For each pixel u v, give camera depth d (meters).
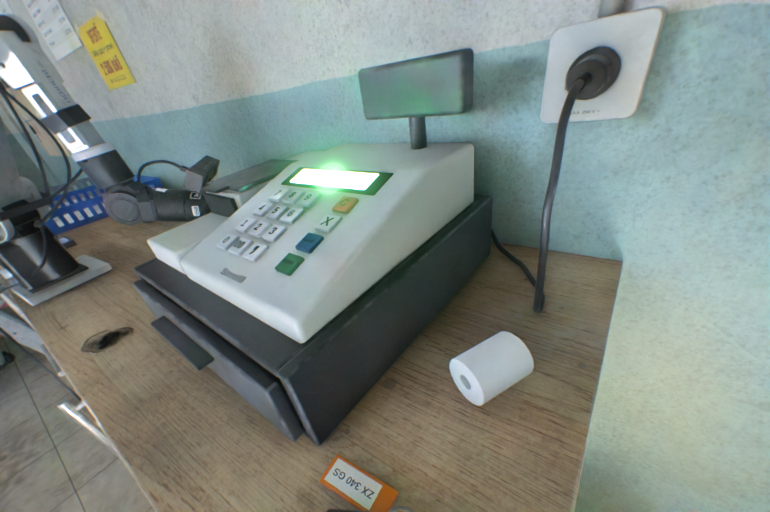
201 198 0.571
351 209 0.301
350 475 0.244
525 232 0.474
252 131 0.718
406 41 0.430
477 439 0.255
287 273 0.264
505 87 0.392
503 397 0.282
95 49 0.927
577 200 0.411
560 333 0.331
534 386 0.286
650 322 0.439
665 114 0.326
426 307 0.352
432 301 0.359
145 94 0.907
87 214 1.057
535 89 0.375
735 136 0.308
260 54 0.588
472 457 0.245
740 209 0.332
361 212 0.293
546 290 0.390
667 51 0.304
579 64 0.278
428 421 0.275
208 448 0.287
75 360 0.425
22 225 0.562
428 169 0.310
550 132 0.389
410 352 0.343
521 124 0.403
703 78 0.300
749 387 0.414
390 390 0.307
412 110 0.350
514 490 0.223
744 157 0.311
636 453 0.572
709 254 0.365
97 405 0.352
